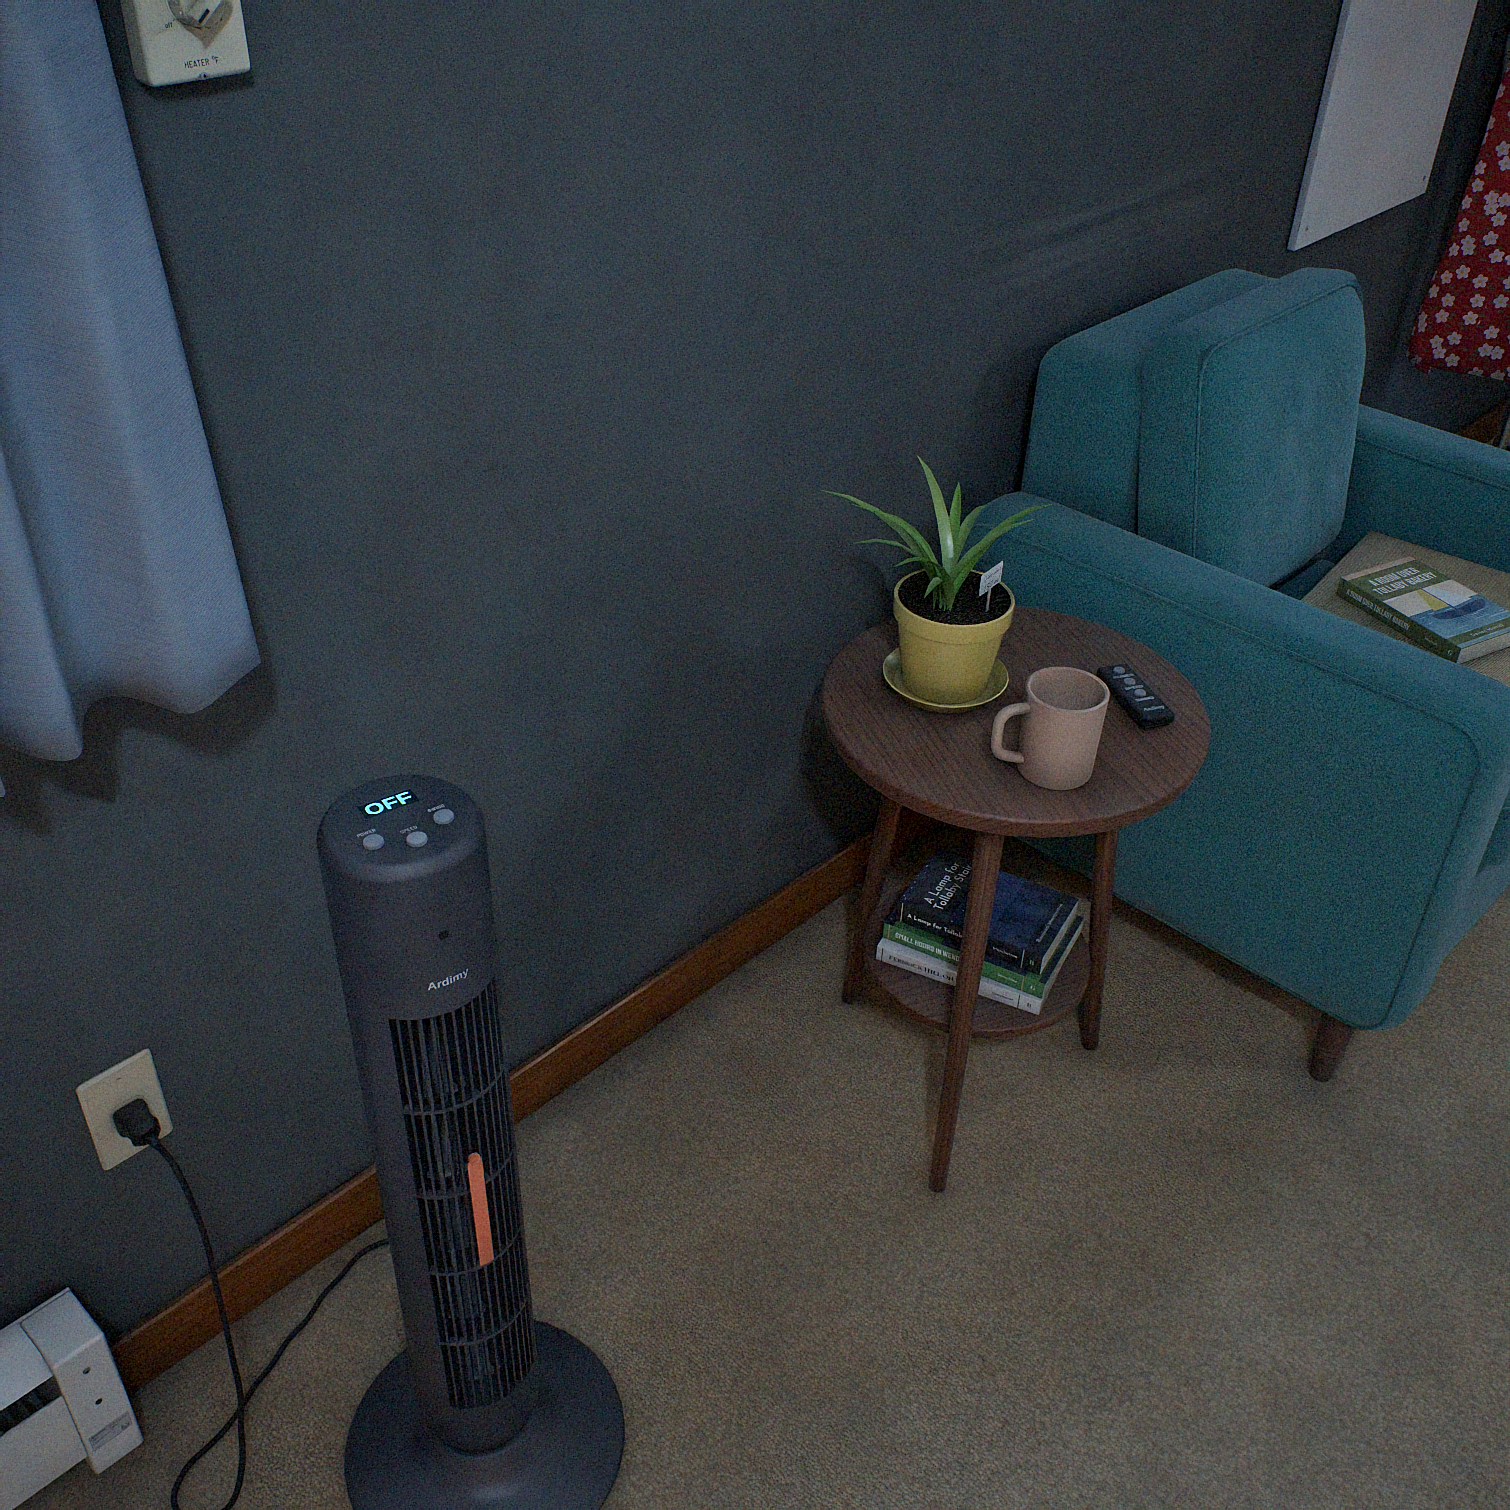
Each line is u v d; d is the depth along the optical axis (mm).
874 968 1805
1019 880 1824
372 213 1213
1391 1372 1640
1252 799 1801
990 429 2012
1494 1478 1548
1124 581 1814
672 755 1808
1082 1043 2012
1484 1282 1735
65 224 867
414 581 1406
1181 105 2015
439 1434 1447
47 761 1210
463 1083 1168
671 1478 1525
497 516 1446
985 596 1631
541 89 1279
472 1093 1181
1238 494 1884
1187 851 1894
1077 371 1879
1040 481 1979
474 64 1223
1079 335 1924
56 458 980
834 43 1504
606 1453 1524
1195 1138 1891
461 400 1357
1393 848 1690
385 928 1062
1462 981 2128
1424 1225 1795
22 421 961
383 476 1330
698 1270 1719
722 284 1533
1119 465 1901
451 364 1332
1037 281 1944
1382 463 2145
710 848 1951
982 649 1567
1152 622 1795
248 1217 1610
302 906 1477
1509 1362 1654
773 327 1616
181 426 994
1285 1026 2049
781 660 1888
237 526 1245
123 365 928
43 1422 1402
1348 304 1986
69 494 995
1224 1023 2051
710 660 1783
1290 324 1902
